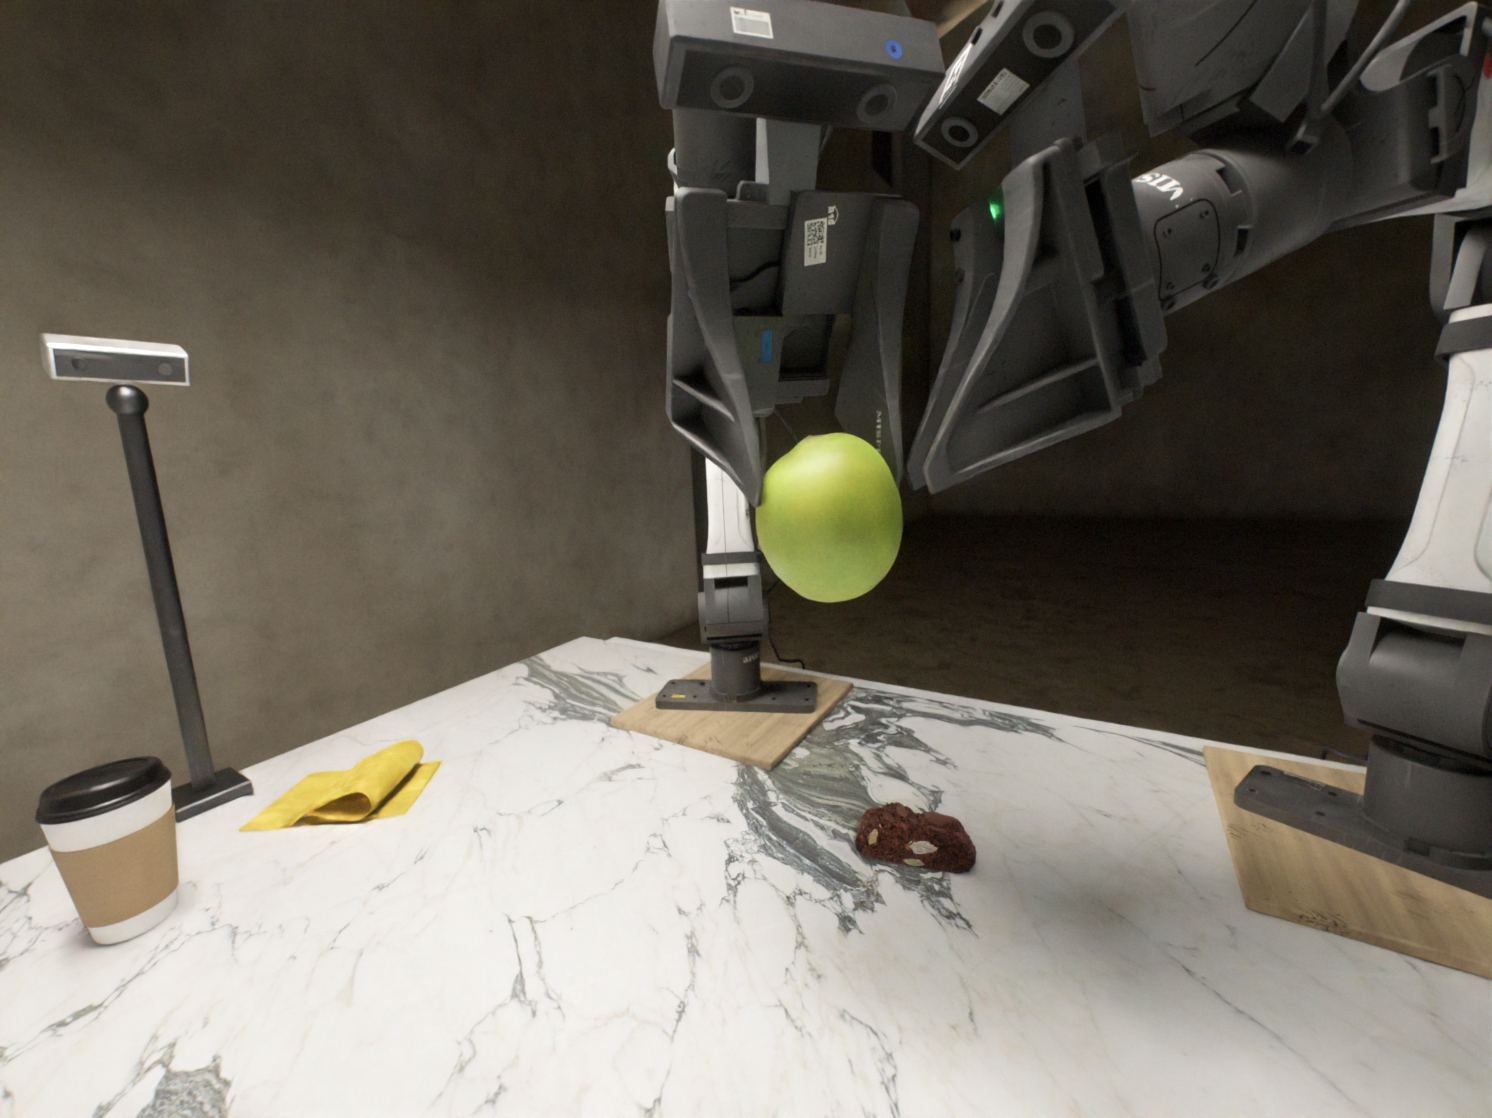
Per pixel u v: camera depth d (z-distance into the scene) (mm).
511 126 2653
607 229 3165
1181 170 245
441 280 2416
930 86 256
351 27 2100
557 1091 298
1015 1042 309
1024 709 690
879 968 357
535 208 2779
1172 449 7039
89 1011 358
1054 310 248
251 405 1909
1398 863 401
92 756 1645
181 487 1776
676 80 233
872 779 558
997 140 7556
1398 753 404
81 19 1566
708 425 297
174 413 1755
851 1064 303
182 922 427
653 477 3569
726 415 265
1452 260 395
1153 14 243
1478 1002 316
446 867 469
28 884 478
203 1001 361
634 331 3374
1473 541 365
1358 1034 303
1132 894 403
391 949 392
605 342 3190
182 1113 297
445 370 2447
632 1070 306
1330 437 6273
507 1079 305
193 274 1776
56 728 1586
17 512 1513
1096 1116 273
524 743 670
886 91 252
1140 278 230
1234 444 6716
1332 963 343
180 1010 356
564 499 3004
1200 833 459
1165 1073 290
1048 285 246
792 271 284
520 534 2792
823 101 253
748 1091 293
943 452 257
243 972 380
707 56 225
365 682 2240
